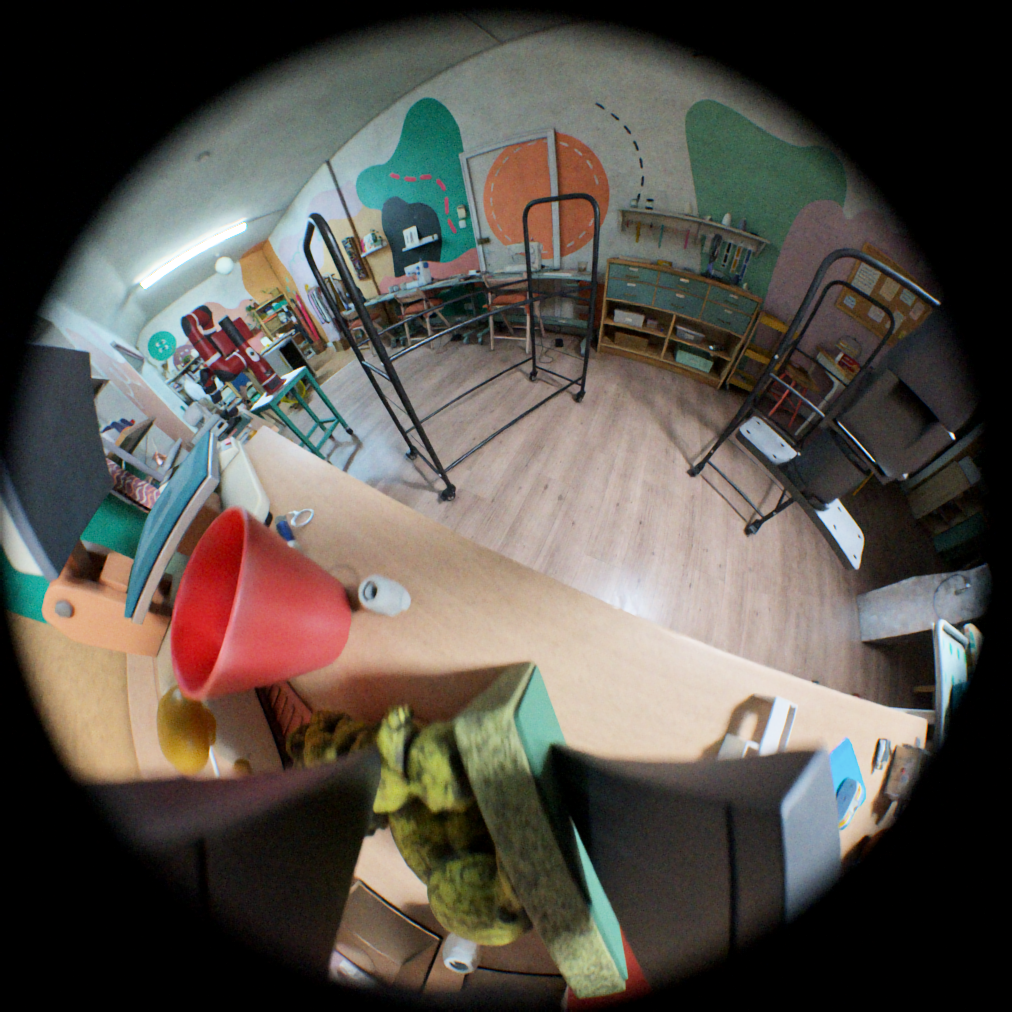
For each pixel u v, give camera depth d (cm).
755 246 55.8
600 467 123.4
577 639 12.2
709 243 76.1
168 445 80.7
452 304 250.2
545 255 157.0
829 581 59.8
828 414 7.8
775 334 95.3
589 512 111.1
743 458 111.2
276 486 24.5
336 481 22.2
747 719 7.0
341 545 17.9
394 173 99.5
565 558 101.9
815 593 61.1
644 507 107.5
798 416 122.8
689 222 73.0
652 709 9.3
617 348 178.6
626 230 105.3
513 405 161.2
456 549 16.3
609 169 65.3
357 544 17.7
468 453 112.9
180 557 18.4
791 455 14.1
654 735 8.5
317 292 243.4
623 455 125.4
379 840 6.2
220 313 204.8
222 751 5.4
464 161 85.8
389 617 14.4
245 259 180.7
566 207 107.7
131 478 16.1
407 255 198.5
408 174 101.1
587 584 94.6
